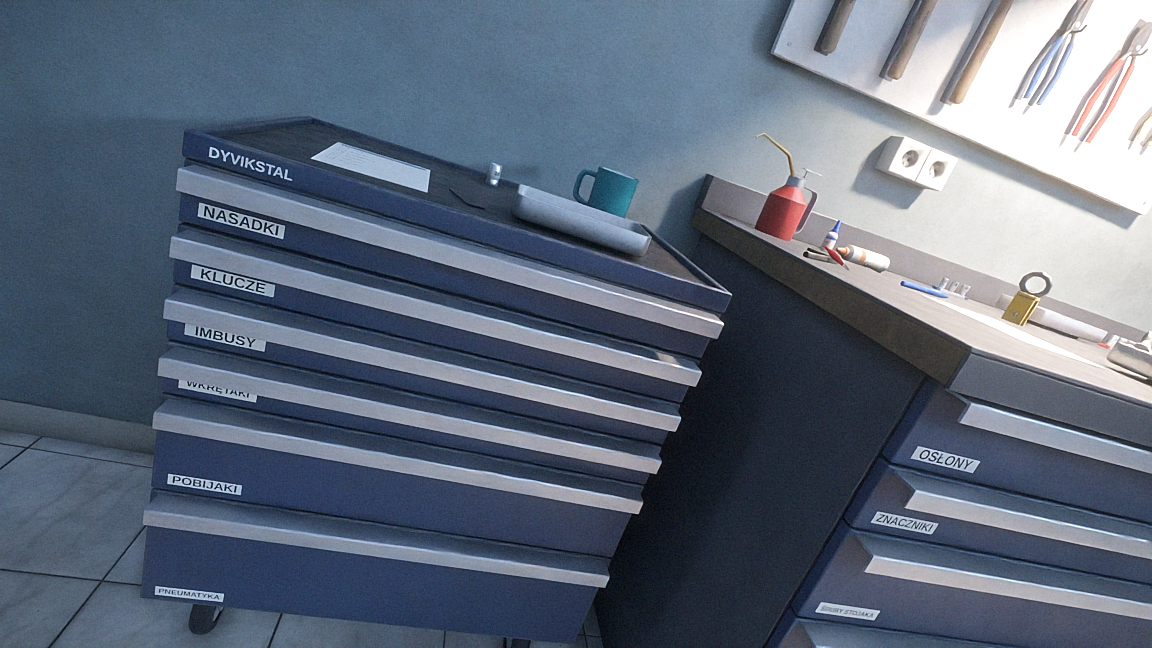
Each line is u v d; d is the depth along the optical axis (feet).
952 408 1.944
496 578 2.932
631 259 2.643
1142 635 2.658
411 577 2.845
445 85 3.505
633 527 3.811
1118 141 4.234
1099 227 4.640
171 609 3.145
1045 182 4.405
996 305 4.619
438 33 3.393
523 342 2.327
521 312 2.415
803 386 2.530
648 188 3.945
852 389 2.247
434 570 2.850
